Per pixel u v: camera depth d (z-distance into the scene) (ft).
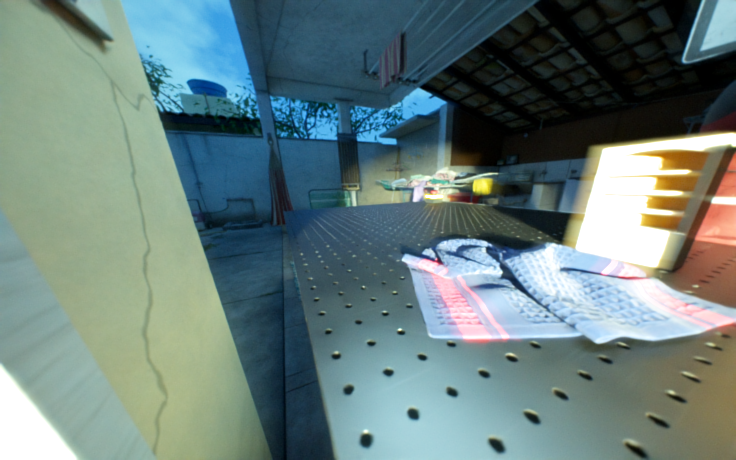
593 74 7.950
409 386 0.374
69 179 0.389
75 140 0.415
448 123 11.350
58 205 0.362
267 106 8.664
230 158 11.926
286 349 2.994
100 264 0.419
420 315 0.572
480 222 1.814
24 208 0.314
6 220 0.281
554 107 10.120
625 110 8.571
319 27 5.908
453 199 11.812
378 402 0.348
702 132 1.142
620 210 0.903
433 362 0.422
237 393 0.996
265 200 13.216
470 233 1.446
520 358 0.425
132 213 0.532
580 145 10.011
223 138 11.561
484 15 5.591
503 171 13.629
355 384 0.381
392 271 0.883
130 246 0.505
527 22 6.327
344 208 3.186
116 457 0.368
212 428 0.721
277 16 5.482
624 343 0.455
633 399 0.341
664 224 0.850
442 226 1.699
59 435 0.296
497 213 2.274
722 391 0.349
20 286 0.283
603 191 0.943
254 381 2.516
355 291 0.711
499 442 0.296
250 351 2.978
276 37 6.253
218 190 12.104
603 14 5.866
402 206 3.221
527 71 8.074
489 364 0.414
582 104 9.574
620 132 8.794
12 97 0.324
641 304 0.525
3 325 0.260
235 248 8.059
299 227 1.833
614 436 0.293
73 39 0.453
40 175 0.343
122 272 0.468
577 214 2.064
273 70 8.023
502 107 11.135
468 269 0.736
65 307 0.344
